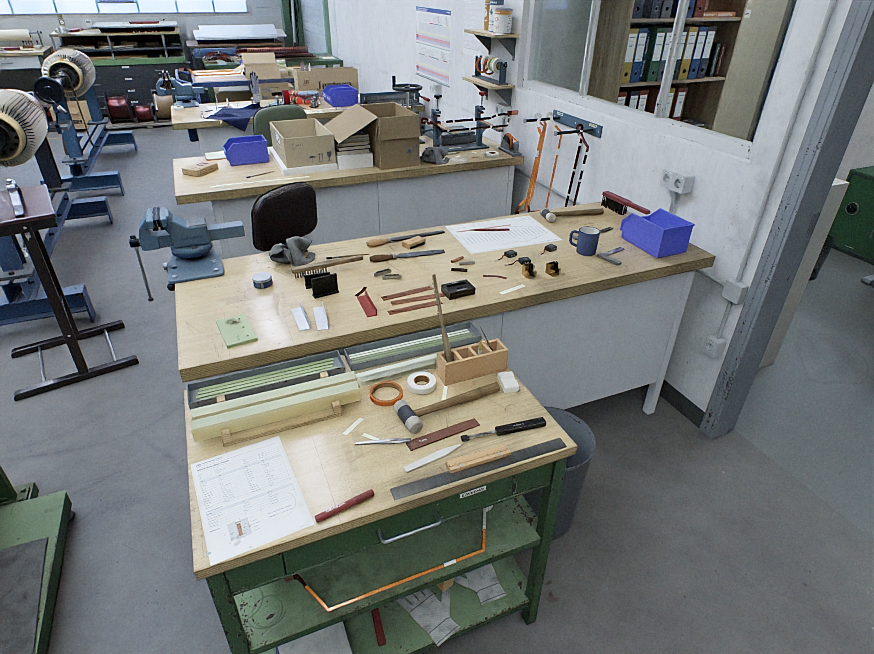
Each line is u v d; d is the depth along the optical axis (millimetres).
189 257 2053
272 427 1395
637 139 2580
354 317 1776
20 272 3074
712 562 1988
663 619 1809
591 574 1943
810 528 2117
